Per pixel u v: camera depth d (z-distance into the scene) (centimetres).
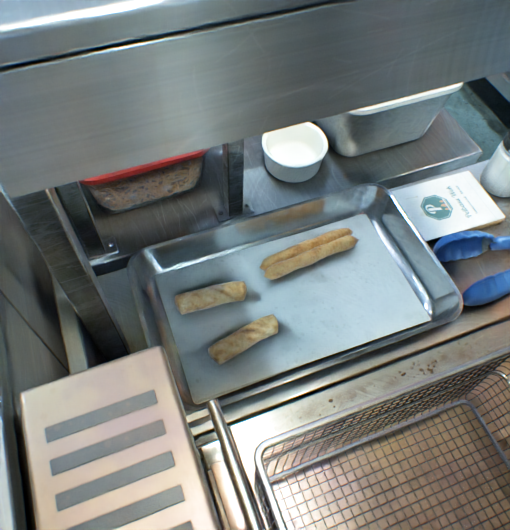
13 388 33.5
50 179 19.7
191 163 75.1
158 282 66.2
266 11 17.2
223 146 66.2
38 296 49.4
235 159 66.8
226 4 16.4
